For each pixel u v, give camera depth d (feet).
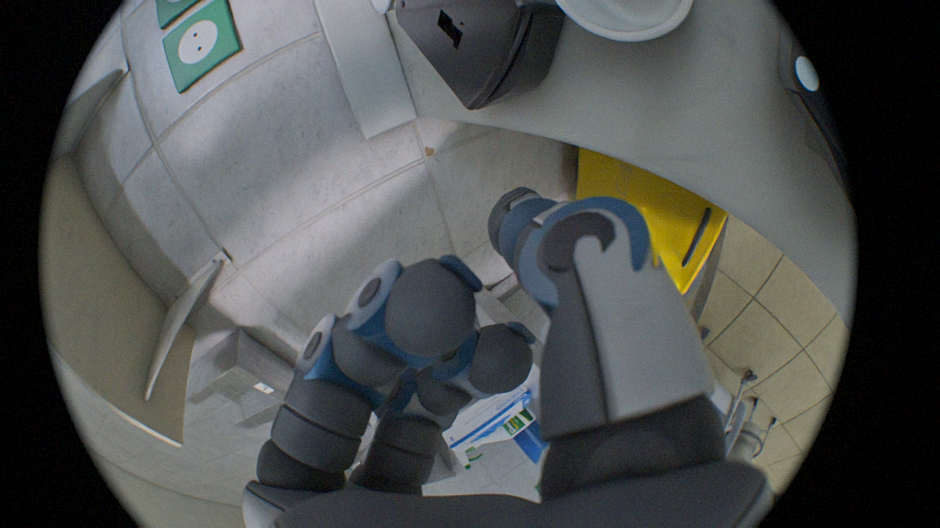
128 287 0.373
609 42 0.203
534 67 0.295
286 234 0.869
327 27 0.508
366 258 1.141
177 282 0.619
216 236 0.683
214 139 0.526
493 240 0.244
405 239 1.209
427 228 1.247
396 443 0.187
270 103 0.592
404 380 0.233
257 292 0.894
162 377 0.400
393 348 0.172
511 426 1.918
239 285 0.826
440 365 0.221
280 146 0.694
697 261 0.865
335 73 0.660
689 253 0.829
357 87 0.688
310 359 0.173
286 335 1.084
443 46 0.359
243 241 0.765
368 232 1.079
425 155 1.039
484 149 1.177
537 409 1.782
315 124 0.726
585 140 0.354
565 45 0.263
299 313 1.073
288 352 1.139
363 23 0.557
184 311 0.532
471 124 1.062
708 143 0.165
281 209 0.809
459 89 0.410
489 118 0.541
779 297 0.909
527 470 2.885
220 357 0.773
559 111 0.364
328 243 0.996
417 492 0.170
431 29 0.347
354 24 0.545
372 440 0.209
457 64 0.366
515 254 0.185
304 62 0.577
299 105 0.656
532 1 0.190
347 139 0.822
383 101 0.764
